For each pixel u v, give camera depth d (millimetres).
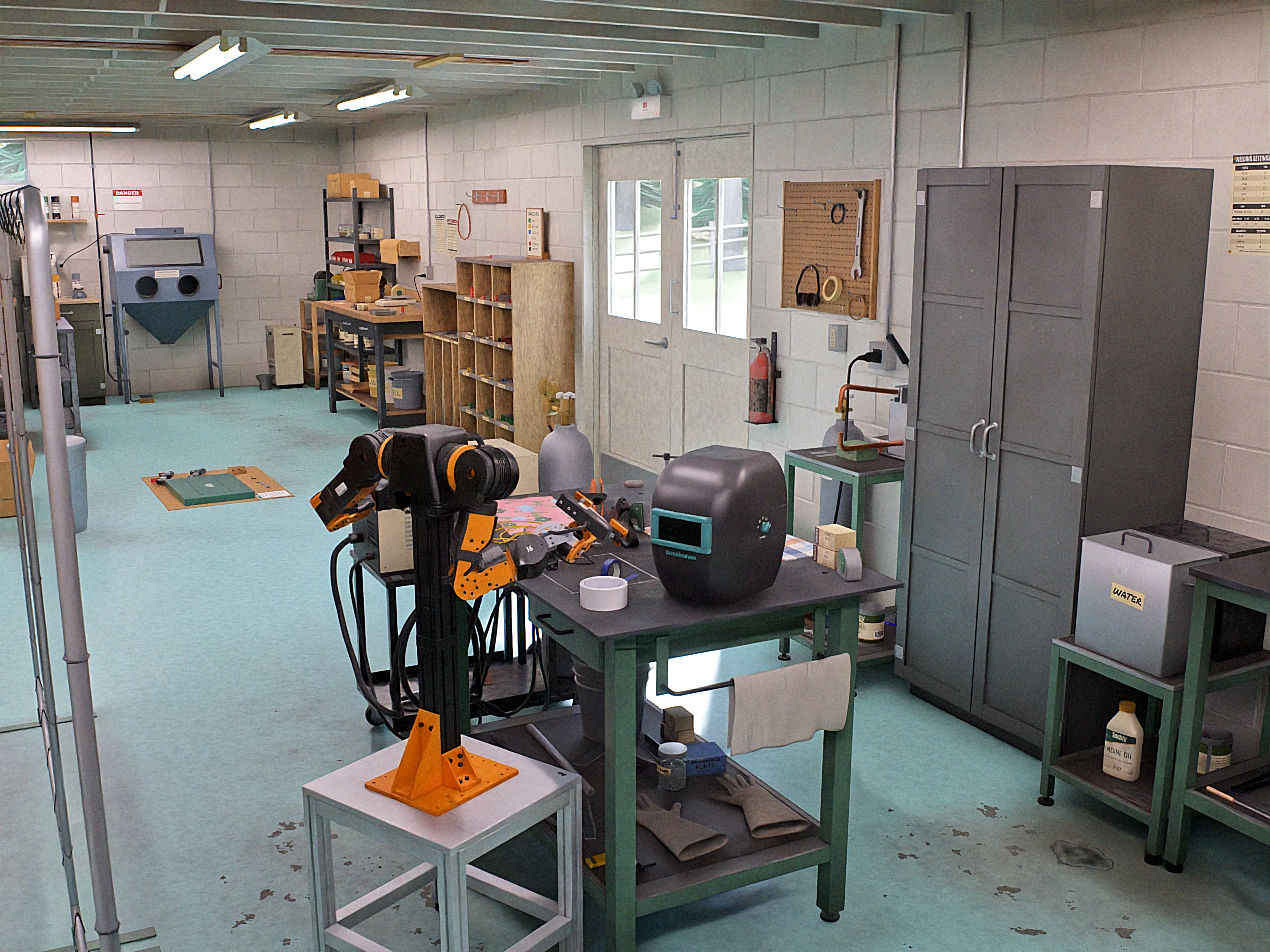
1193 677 3112
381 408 8998
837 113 5084
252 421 9876
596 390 7478
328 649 4863
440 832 2489
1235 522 3623
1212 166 3569
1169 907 3062
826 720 2799
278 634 5027
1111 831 3446
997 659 3936
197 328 11438
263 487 7586
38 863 3252
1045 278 3604
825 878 2996
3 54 5526
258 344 11724
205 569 5908
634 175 6845
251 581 5726
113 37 5006
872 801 3635
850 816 3546
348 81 7053
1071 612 3630
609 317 7280
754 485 2639
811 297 5306
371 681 3766
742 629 2787
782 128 5432
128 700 4345
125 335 10594
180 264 10727
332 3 4222
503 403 7707
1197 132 3601
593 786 3269
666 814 3058
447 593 2610
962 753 3951
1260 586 2920
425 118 9435
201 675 4584
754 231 5705
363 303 9925
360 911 2821
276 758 3904
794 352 5523
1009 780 3762
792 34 5078
